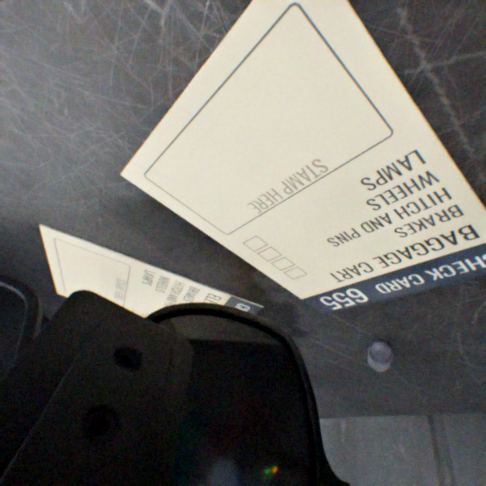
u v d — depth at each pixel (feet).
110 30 0.306
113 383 0.170
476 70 0.275
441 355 0.730
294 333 0.792
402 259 0.482
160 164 0.424
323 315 0.686
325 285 0.581
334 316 0.680
